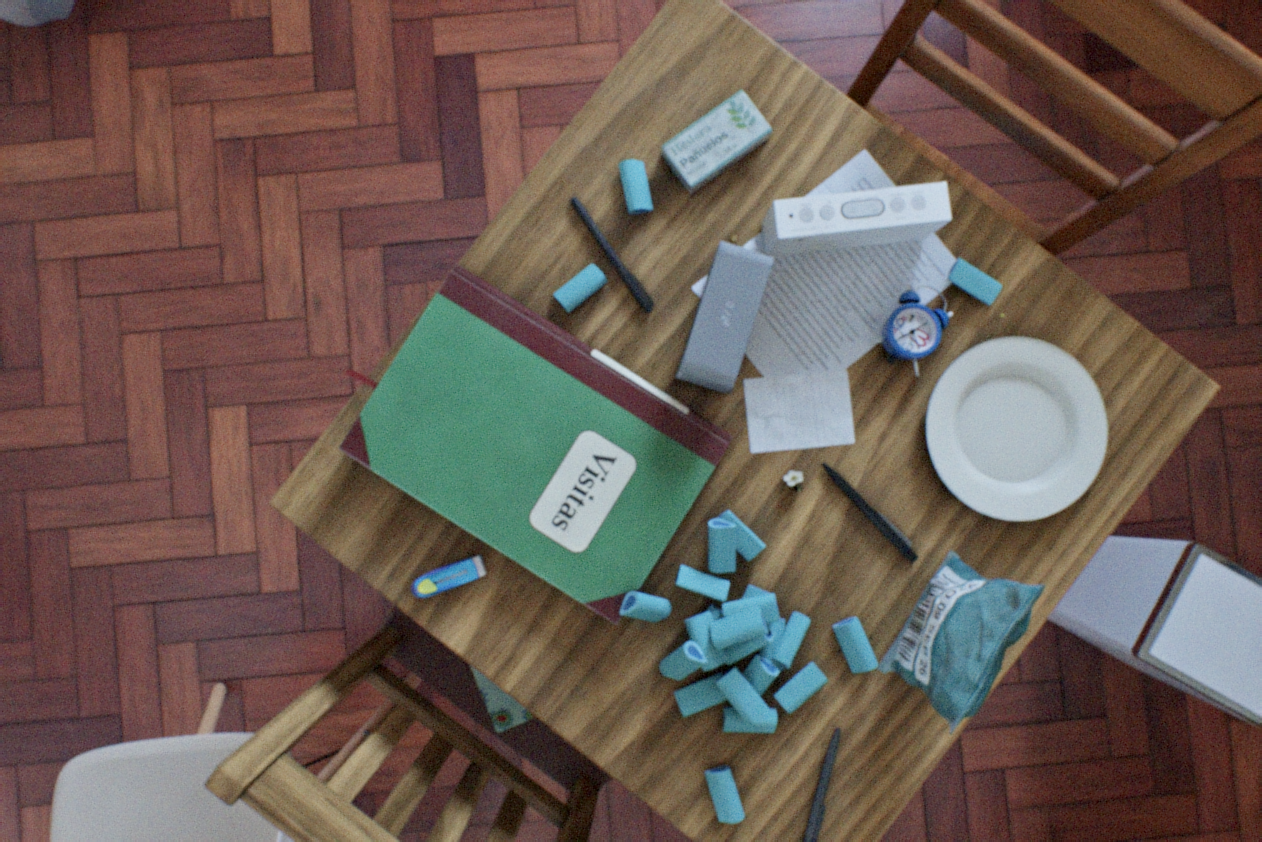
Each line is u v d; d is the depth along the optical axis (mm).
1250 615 1289
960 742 1642
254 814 1217
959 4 948
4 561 1653
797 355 923
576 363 895
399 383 895
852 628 895
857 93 1168
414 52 1687
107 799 1196
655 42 935
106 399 1664
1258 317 1669
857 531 917
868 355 923
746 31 936
